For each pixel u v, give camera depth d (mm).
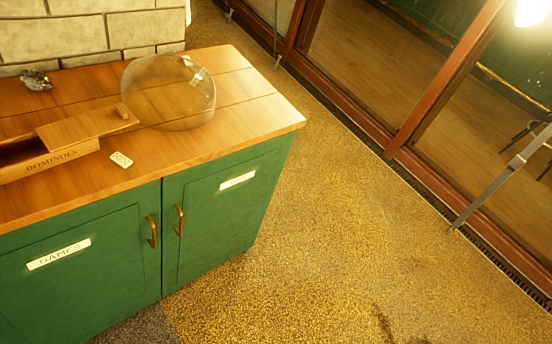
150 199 889
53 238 768
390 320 1686
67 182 744
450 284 1909
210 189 1032
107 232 873
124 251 985
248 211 1325
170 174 866
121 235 920
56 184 734
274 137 1051
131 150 841
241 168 1056
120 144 845
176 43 1143
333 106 2726
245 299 1582
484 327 1785
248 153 1023
